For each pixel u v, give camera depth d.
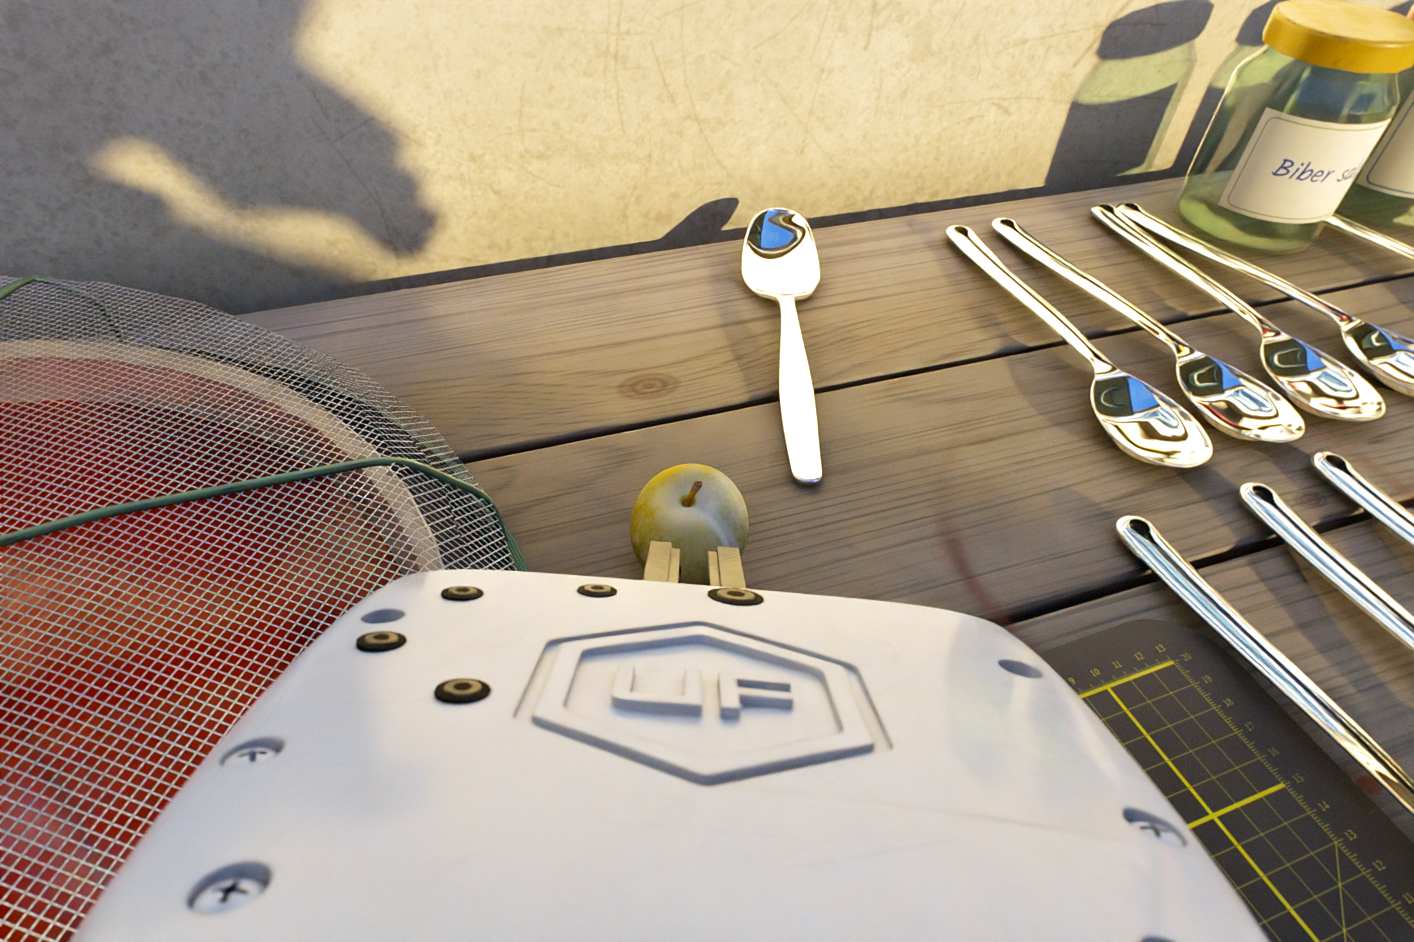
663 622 0.116
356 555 0.327
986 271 0.495
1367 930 0.255
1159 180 0.603
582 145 0.477
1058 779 0.085
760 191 0.534
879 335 0.461
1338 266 0.529
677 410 0.413
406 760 0.078
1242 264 0.503
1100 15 0.526
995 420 0.415
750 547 0.354
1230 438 0.412
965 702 0.101
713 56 0.467
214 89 0.401
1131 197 0.583
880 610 0.130
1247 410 0.424
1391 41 0.451
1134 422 0.415
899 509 0.372
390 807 0.071
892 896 0.064
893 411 0.417
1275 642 0.331
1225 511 0.378
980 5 0.497
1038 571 0.350
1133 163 0.616
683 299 0.477
